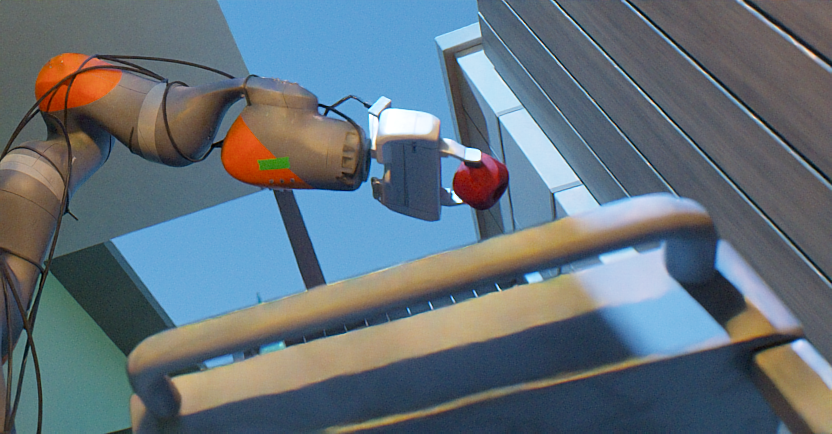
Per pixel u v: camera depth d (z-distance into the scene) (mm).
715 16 750
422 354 509
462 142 1876
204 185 3436
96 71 1233
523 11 1276
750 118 761
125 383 5299
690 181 938
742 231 864
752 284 459
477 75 1607
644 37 907
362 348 529
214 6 2774
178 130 1120
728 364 454
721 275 466
